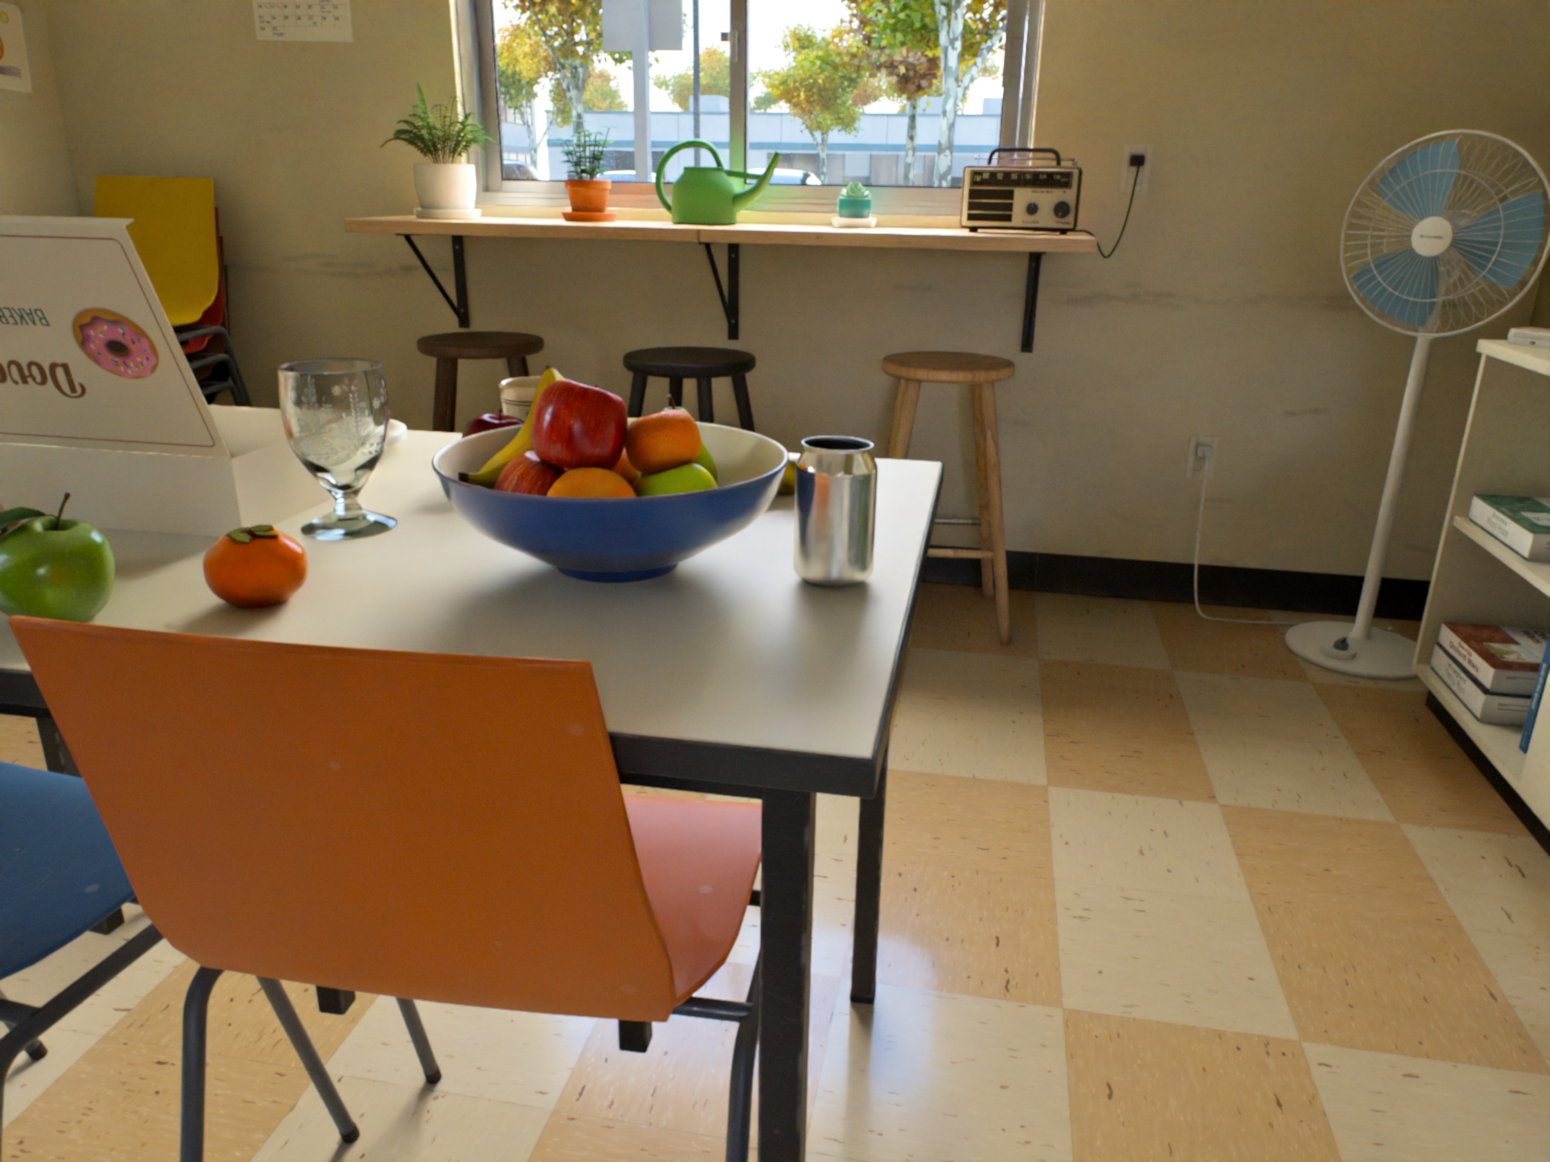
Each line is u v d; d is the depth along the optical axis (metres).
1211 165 2.672
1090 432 2.930
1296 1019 1.502
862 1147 1.288
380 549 0.973
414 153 3.012
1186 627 2.851
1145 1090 1.378
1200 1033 1.473
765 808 0.707
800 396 3.039
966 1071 1.402
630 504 0.789
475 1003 0.801
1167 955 1.623
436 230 2.701
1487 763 2.131
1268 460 2.871
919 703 2.401
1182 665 2.621
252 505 1.002
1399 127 2.575
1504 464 2.246
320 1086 1.214
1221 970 1.594
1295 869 1.836
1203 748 2.231
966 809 1.995
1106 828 1.944
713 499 0.817
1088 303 2.825
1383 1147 1.302
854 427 3.040
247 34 2.988
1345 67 2.556
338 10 2.923
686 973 0.881
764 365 3.029
